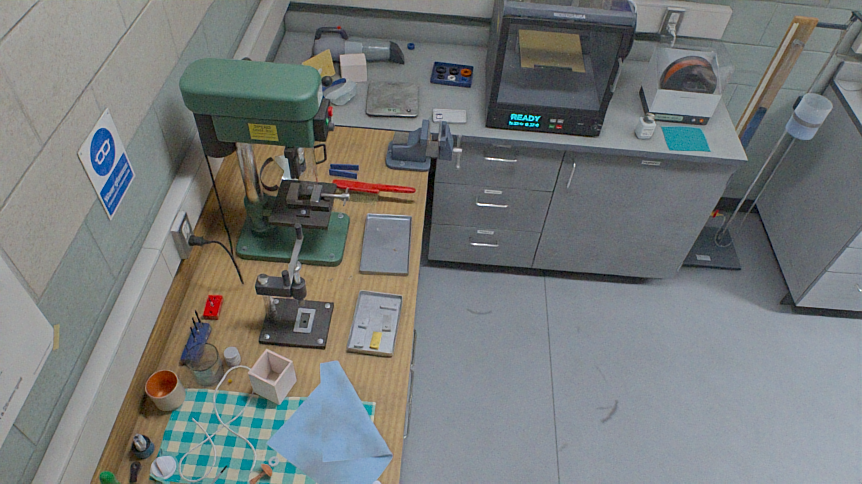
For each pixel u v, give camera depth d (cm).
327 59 249.3
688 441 254.2
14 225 105.5
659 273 294.1
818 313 301.2
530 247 285.6
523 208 266.4
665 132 242.2
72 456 120.7
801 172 294.8
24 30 103.5
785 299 300.1
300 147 159.3
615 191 255.3
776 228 312.9
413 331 176.2
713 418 261.5
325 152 173.9
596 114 228.7
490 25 268.9
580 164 245.4
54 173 115.8
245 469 147.9
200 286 182.1
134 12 140.4
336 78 253.1
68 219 121.7
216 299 176.8
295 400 160.2
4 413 106.3
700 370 276.6
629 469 245.2
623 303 298.7
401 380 165.9
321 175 215.5
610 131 240.6
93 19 124.1
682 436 255.5
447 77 257.2
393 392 163.4
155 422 154.2
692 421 260.2
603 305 297.3
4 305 104.3
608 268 293.6
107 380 132.6
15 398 109.1
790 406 267.1
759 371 277.9
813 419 263.5
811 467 249.3
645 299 301.0
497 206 260.5
